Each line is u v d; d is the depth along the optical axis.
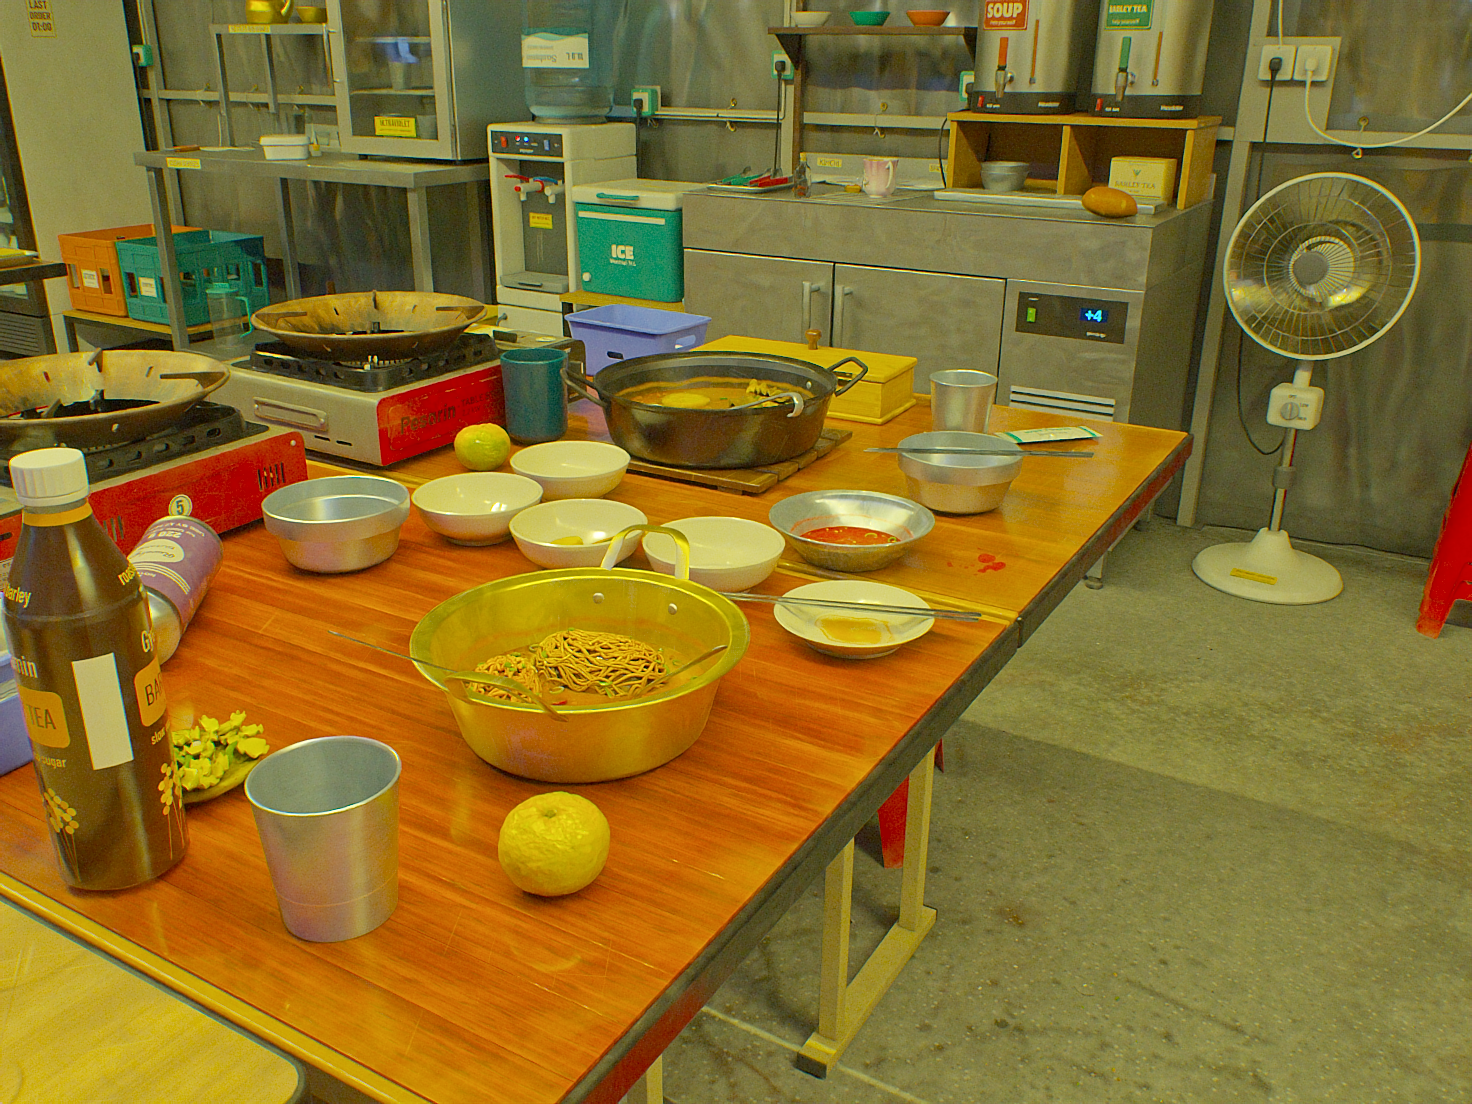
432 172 3.642
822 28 3.249
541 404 1.476
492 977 0.647
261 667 0.967
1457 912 1.881
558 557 1.099
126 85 4.898
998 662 1.021
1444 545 2.727
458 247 4.455
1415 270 2.660
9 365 1.266
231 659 0.979
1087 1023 1.661
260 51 4.661
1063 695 2.506
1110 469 1.441
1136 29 2.794
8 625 0.647
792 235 3.035
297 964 0.655
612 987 0.641
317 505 1.197
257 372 1.471
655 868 0.734
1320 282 2.843
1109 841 2.044
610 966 0.655
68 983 0.611
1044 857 2.002
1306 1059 1.604
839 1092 1.548
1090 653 2.682
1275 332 2.879
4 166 4.594
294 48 4.566
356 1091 0.581
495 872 0.729
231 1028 0.586
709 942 0.677
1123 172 2.952
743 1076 1.570
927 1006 1.688
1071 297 2.738
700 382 1.583
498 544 1.210
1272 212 2.774
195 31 4.791
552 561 1.104
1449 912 1.881
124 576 0.665
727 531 1.158
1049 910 1.878
